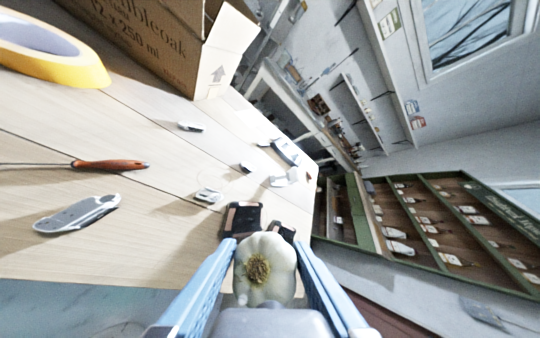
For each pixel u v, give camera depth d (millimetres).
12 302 164
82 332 185
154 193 204
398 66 1174
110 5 204
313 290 51
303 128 2078
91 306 197
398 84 1281
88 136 182
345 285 1111
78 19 238
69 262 133
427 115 1427
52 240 132
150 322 227
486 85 1104
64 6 225
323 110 1638
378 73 1258
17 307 165
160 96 282
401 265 1001
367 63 1222
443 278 841
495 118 1268
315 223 1704
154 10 193
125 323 209
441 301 782
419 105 1373
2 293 163
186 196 232
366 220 1099
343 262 1253
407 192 1383
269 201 371
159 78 300
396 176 1471
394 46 1081
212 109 375
